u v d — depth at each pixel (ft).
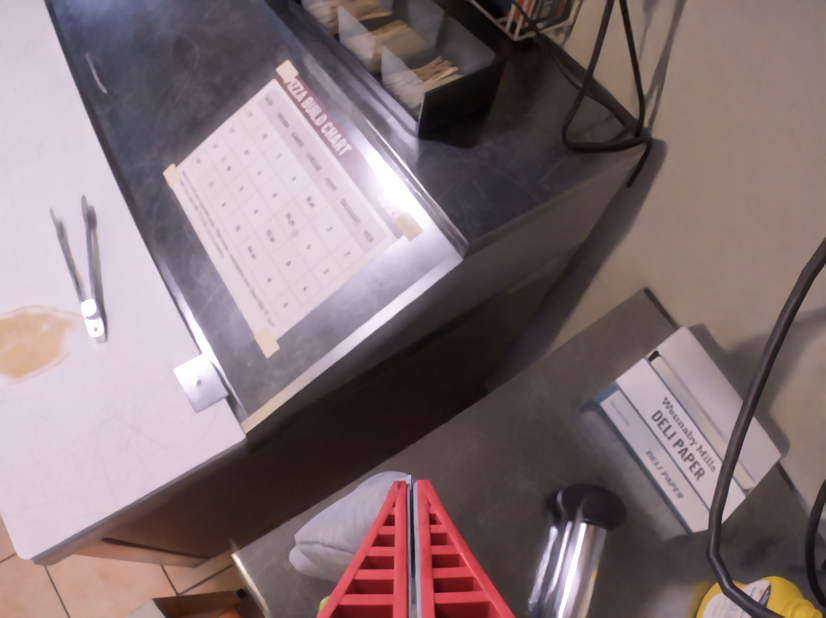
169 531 2.573
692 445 2.109
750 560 2.120
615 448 2.296
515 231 1.958
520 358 4.233
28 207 2.347
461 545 0.495
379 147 1.967
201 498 2.405
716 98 1.876
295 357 2.040
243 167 2.248
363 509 0.713
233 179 2.253
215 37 2.439
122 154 2.484
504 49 2.205
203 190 2.290
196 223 2.272
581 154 1.994
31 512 1.798
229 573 4.428
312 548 0.905
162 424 2.016
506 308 2.829
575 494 2.096
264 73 2.307
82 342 2.111
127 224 2.363
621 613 1.996
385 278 1.989
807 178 1.695
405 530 0.519
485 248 1.918
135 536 2.301
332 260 2.059
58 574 4.188
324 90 2.200
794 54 1.514
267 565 1.961
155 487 1.913
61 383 2.027
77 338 2.115
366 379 2.372
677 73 1.970
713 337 2.461
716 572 0.457
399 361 2.446
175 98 2.442
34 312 2.136
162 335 2.166
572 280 3.229
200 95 2.396
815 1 1.359
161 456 1.965
